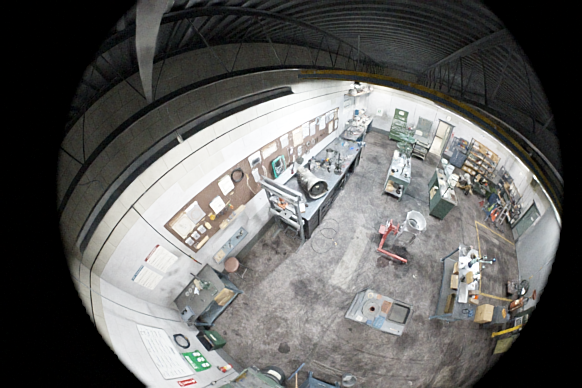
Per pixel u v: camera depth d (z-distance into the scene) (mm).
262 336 1831
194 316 1360
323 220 3923
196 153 1523
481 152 4011
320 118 3835
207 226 1954
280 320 2133
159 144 548
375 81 1339
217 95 1426
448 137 5500
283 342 1770
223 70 1292
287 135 2993
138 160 440
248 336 1786
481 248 2335
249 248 3258
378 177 5117
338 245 3373
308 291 2610
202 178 1731
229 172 2102
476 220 3148
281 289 2641
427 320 1627
